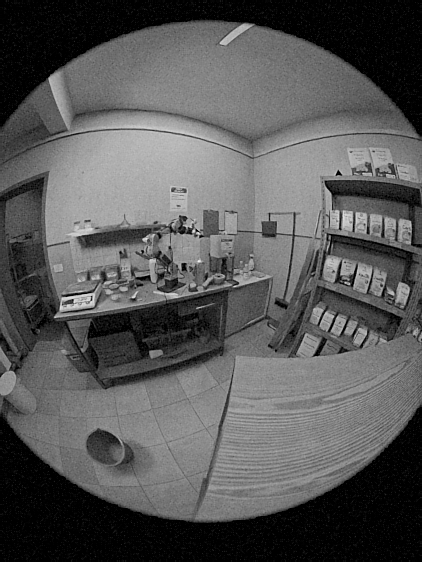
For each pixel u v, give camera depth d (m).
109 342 0.907
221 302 1.215
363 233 0.607
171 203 1.429
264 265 2.066
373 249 0.722
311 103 0.497
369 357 0.219
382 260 0.643
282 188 1.530
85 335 1.024
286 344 1.525
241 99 0.769
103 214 1.104
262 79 0.404
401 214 0.357
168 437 0.537
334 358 0.289
